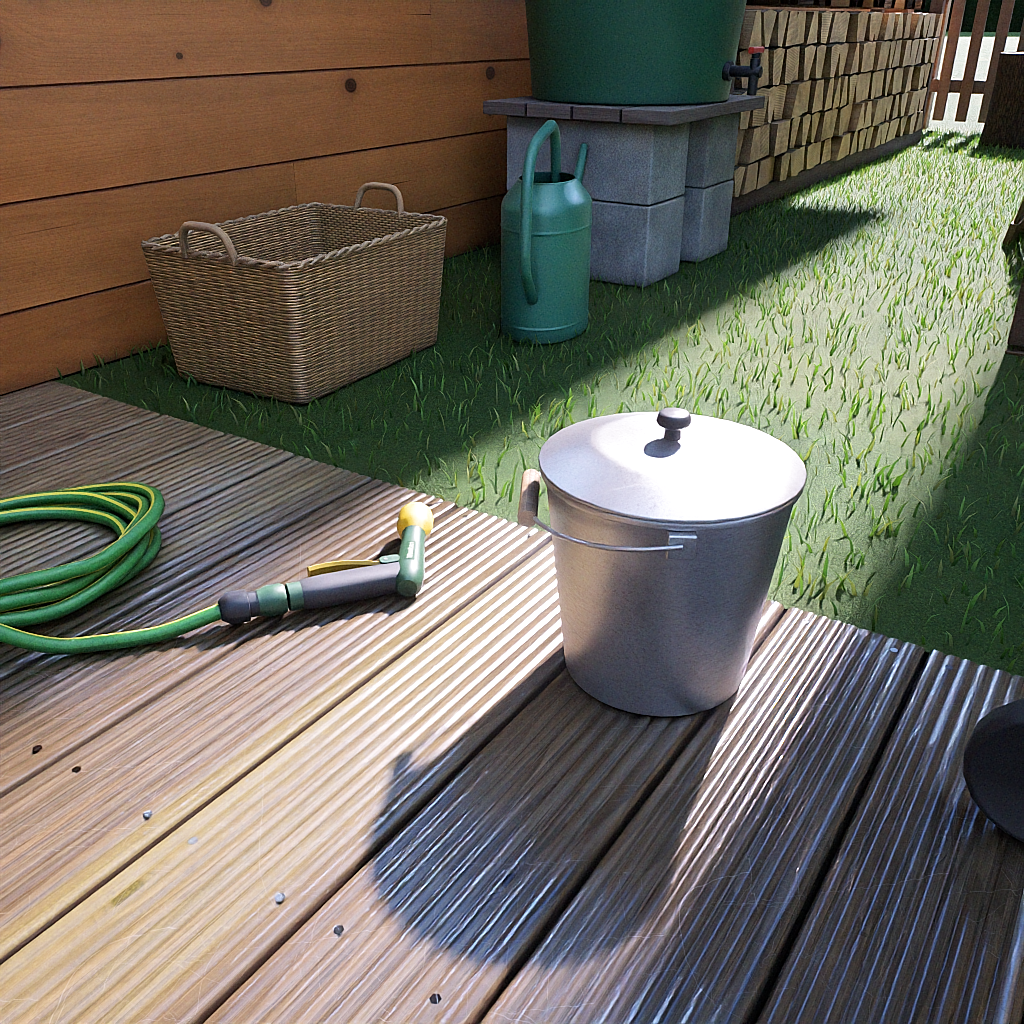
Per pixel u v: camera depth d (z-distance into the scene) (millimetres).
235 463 1413
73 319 1747
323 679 954
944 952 681
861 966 670
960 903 719
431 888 727
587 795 816
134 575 1120
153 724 895
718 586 823
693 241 2563
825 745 872
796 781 830
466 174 2602
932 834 778
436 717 905
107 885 727
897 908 712
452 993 650
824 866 768
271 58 1968
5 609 999
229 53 1881
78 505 1257
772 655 997
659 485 802
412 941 686
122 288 1816
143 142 1775
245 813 794
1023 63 4750
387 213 1903
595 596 857
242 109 1940
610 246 2347
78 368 1781
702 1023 631
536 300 1888
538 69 2332
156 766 845
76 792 817
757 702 928
